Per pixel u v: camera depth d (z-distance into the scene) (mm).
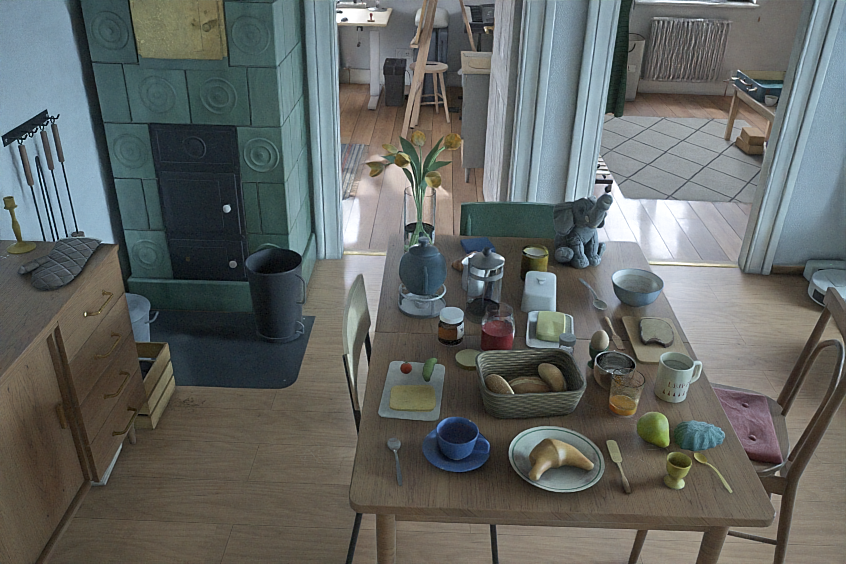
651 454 1596
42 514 2020
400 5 6914
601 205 2187
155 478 2531
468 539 2333
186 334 3309
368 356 2200
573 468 1544
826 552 2317
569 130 3625
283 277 3093
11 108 2504
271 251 3275
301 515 2403
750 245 3900
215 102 3014
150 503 2431
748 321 3527
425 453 1556
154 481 2518
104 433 2310
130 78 2976
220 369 3086
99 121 3166
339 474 2570
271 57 2921
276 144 3095
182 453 2642
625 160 5473
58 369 2063
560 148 3671
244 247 3333
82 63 2994
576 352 1932
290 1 3145
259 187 3192
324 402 2915
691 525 1562
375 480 1509
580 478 1512
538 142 3633
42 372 1998
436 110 6403
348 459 2637
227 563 2229
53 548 2050
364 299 2126
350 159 5346
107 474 2521
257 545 2291
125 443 2680
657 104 6870
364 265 3931
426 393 1746
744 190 5004
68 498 2166
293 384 3012
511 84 3648
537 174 3714
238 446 2682
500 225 2574
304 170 3625
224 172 3160
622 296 2111
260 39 2886
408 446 1601
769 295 3753
